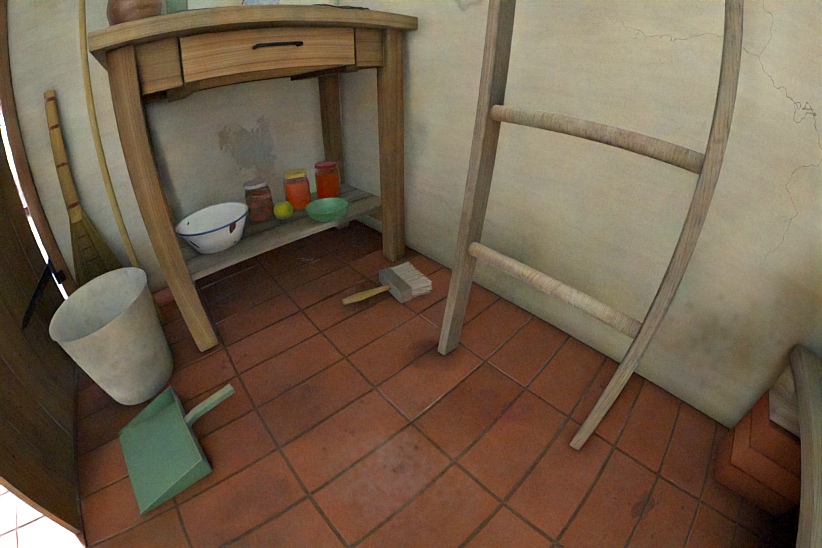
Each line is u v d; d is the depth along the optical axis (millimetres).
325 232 1367
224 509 439
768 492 296
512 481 505
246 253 815
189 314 702
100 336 466
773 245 356
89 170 675
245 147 1036
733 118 346
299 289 1014
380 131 928
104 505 372
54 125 508
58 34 406
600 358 747
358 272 1104
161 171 859
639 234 588
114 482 424
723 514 341
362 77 1058
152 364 609
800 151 259
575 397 654
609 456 522
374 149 1174
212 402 574
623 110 512
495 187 843
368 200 1119
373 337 836
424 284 967
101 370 495
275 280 1065
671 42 373
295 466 532
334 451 564
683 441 508
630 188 568
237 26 500
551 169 697
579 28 494
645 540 360
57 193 616
